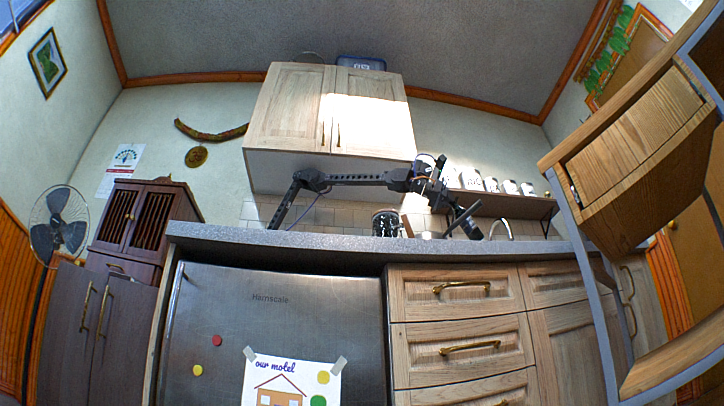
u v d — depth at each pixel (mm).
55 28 782
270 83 1459
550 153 592
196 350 518
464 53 1892
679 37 276
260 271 650
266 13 1610
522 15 1610
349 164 1311
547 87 2063
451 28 1746
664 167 347
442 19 1698
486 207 1531
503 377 594
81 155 1329
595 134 499
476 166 1834
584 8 1456
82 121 1292
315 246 667
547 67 1913
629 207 452
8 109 534
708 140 272
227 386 495
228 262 718
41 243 688
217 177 1454
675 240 930
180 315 548
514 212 1586
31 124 766
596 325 396
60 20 805
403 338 623
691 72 258
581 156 511
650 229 561
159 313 536
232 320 574
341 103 1447
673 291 891
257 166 1289
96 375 495
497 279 749
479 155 1901
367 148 1302
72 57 1038
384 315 705
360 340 606
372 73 1651
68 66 1020
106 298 600
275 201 1440
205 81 1874
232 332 560
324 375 551
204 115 1691
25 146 736
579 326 692
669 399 521
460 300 702
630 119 406
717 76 273
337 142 1291
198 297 582
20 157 699
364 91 1537
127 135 1497
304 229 1385
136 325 625
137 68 1705
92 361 514
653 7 901
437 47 1865
